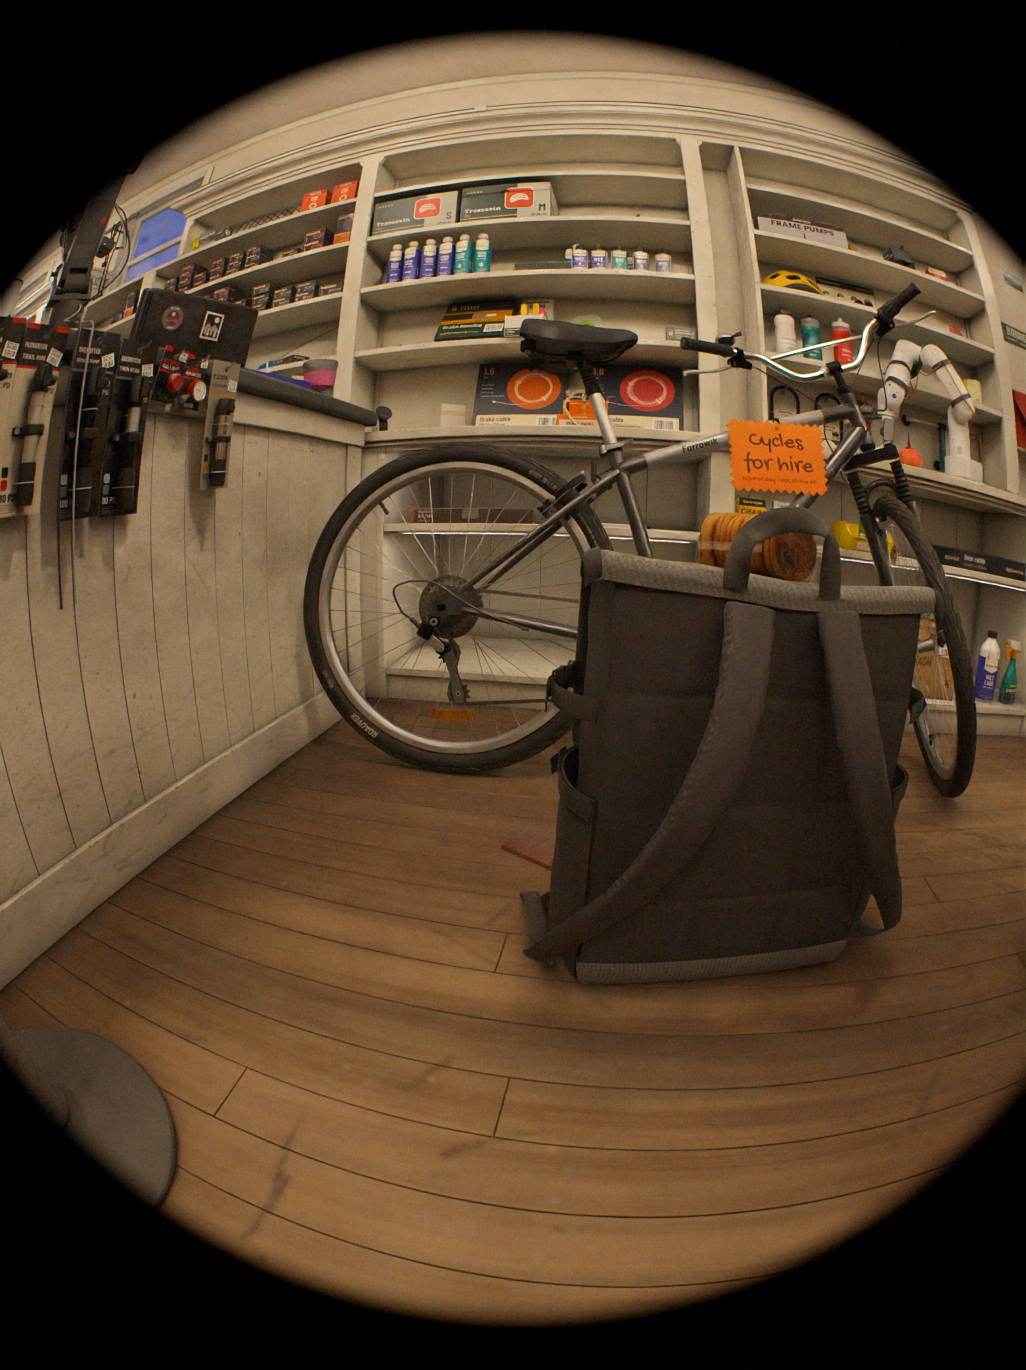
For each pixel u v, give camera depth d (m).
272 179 1.665
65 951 0.584
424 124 1.475
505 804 1.197
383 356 1.899
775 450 1.133
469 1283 0.268
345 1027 0.592
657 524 2.120
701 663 0.564
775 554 0.553
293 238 1.935
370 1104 0.481
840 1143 0.384
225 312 1.254
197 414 0.884
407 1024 0.610
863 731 0.510
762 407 1.700
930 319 1.654
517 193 1.621
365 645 1.828
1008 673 1.543
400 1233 0.320
